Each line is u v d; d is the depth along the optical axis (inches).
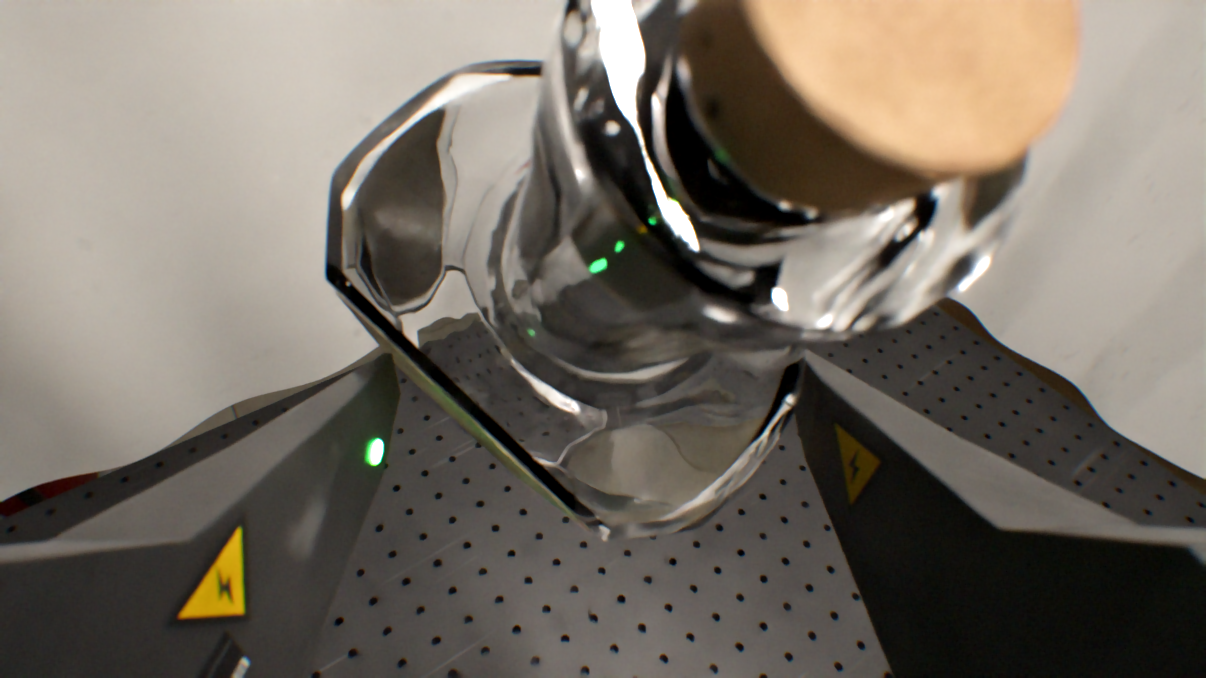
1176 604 2.07
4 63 13.12
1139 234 21.60
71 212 15.47
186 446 21.12
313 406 4.04
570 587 18.85
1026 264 25.12
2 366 16.58
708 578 19.32
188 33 14.40
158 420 20.34
